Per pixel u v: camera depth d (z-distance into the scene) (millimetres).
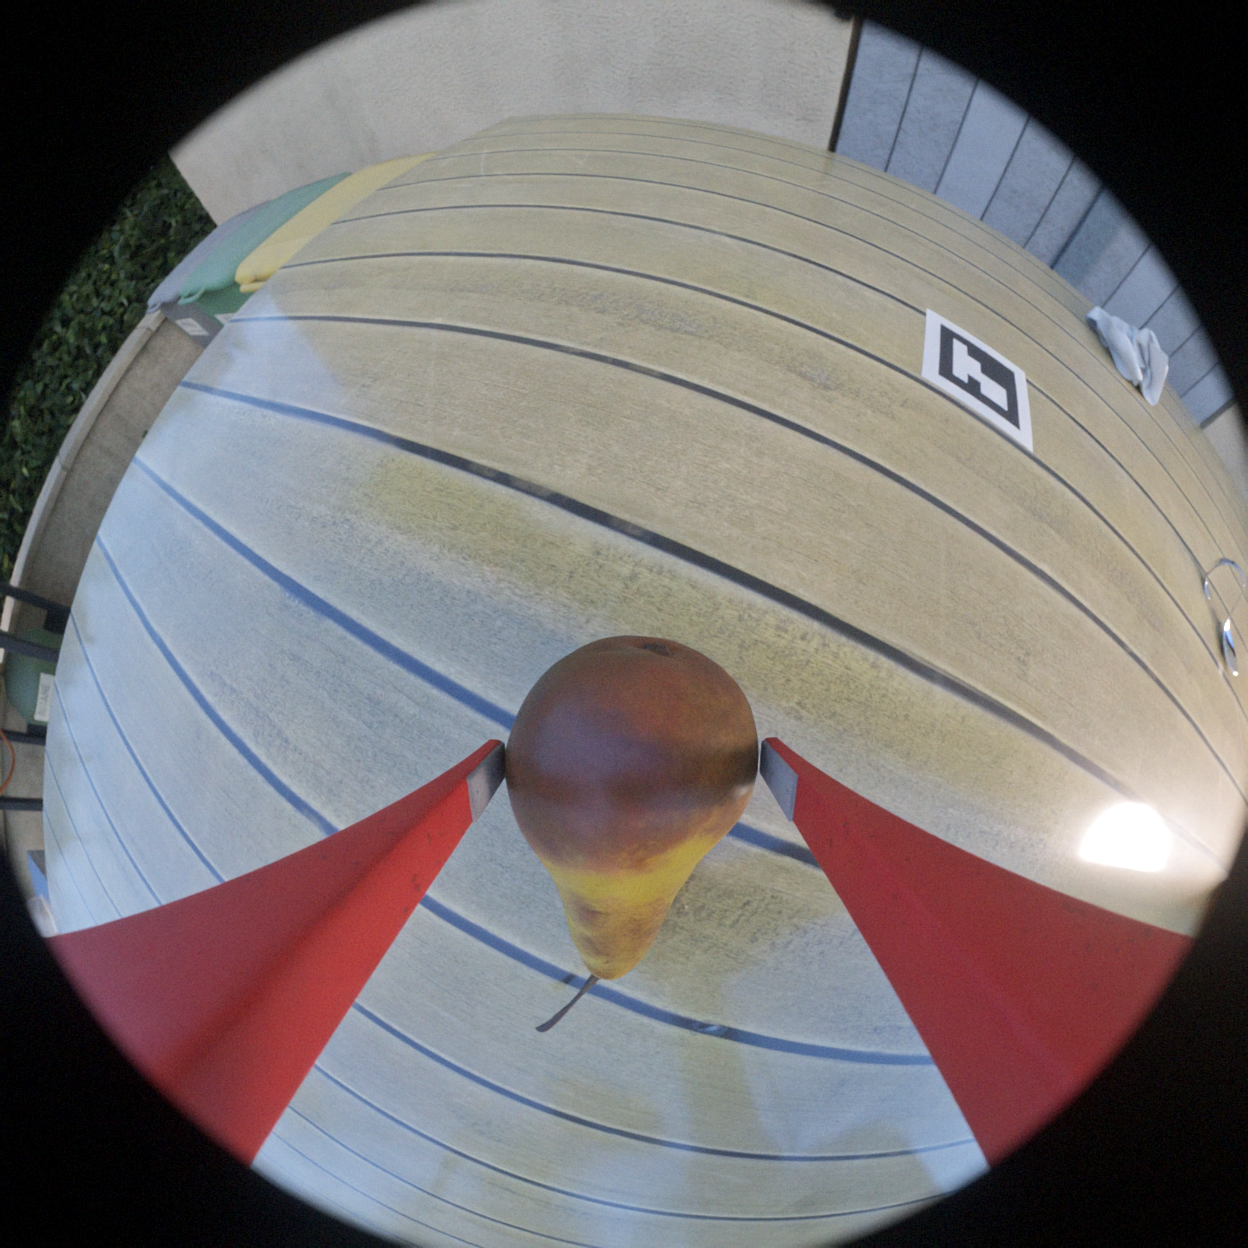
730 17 164
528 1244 76
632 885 100
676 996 134
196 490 203
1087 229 183
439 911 145
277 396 213
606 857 91
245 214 560
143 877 145
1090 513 167
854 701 156
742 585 168
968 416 183
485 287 219
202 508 198
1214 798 106
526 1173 104
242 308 259
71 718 174
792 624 163
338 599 176
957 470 176
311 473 194
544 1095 122
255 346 234
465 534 179
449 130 477
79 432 567
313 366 216
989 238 244
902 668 157
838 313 202
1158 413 189
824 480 176
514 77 342
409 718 163
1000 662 154
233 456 205
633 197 242
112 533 209
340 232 273
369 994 135
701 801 92
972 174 254
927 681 155
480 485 184
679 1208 92
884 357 193
